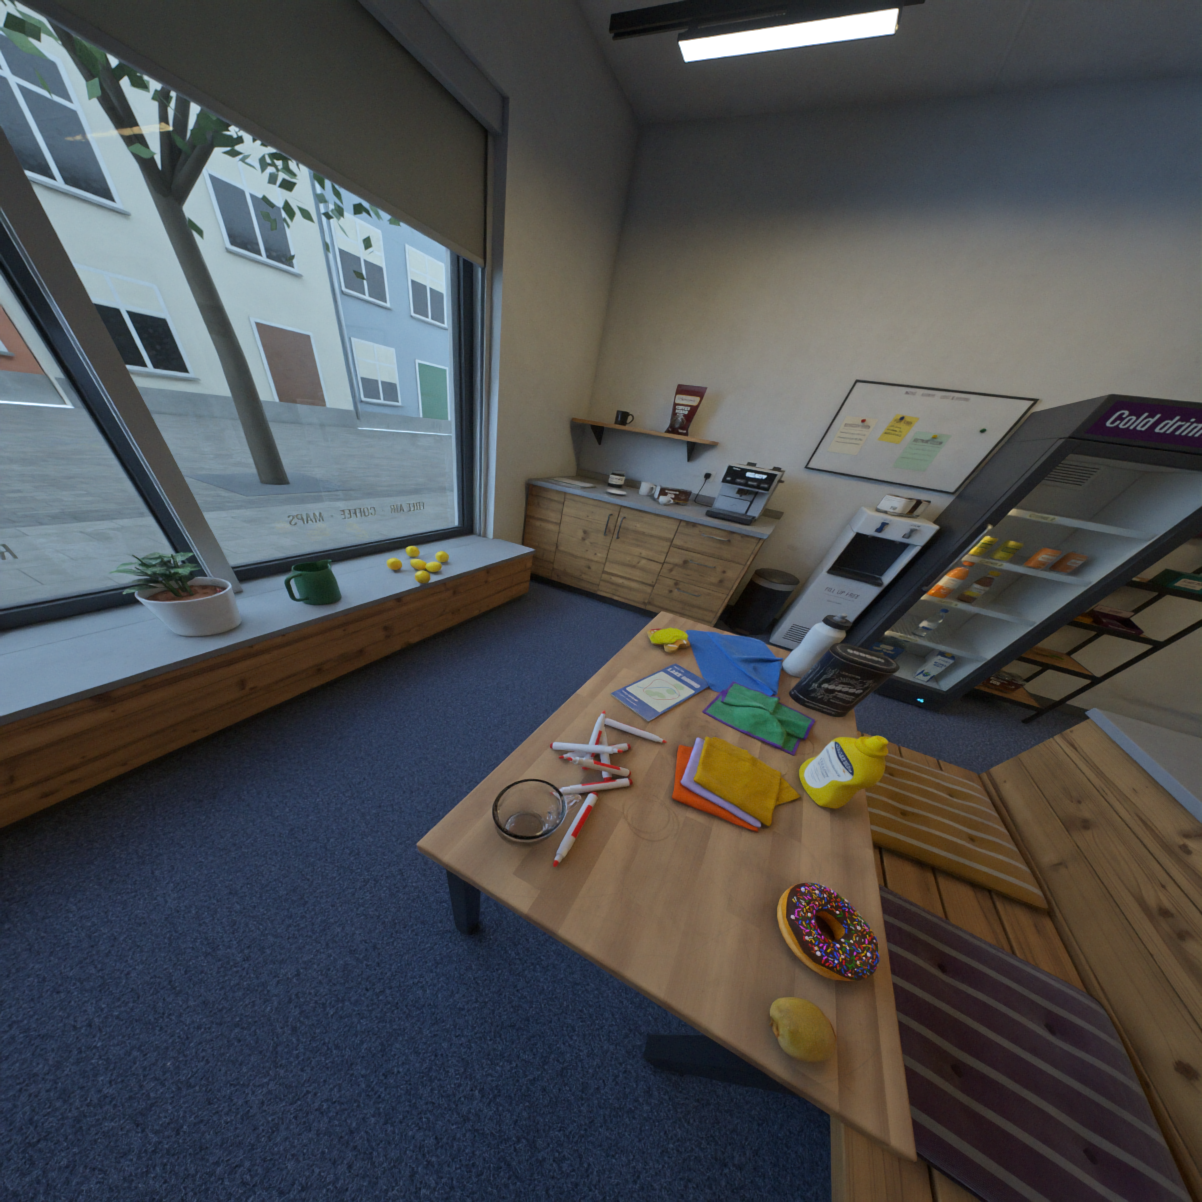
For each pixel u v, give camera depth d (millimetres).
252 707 1268
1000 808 995
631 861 499
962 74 1276
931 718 1998
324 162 1015
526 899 442
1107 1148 472
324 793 1143
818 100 1455
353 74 979
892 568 1997
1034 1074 519
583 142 1524
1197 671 1915
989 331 1608
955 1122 471
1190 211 1285
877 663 761
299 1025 729
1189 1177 484
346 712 1435
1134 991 612
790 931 431
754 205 1697
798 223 1671
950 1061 524
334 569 1632
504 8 1110
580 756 631
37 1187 554
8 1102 610
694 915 454
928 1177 455
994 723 2047
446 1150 632
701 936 435
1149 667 1987
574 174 1562
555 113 1378
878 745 551
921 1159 456
